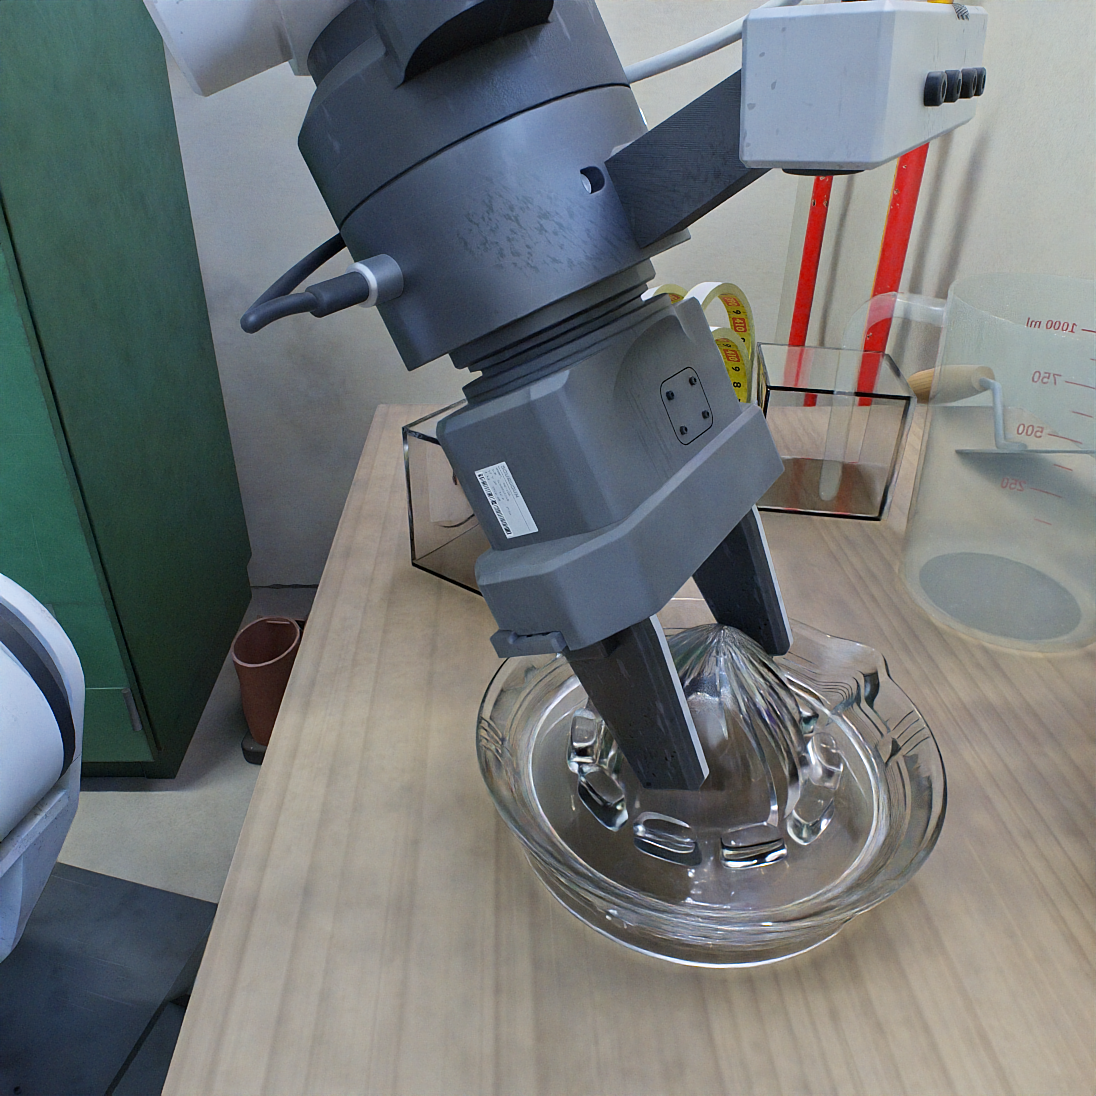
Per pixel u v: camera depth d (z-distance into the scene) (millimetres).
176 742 1119
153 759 1025
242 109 1108
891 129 136
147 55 996
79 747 451
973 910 262
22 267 737
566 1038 227
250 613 1437
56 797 457
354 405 1336
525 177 191
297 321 1262
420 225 197
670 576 216
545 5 177
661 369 232
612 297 214
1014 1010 234
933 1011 234
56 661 406
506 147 189
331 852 279
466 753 319
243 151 1136
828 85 133
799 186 1187
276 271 1222
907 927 257
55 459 813
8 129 708
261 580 1498
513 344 215
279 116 1116
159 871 987
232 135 1124
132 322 969
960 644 382
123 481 947
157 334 1042
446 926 256
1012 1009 234
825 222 1006
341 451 1376
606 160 196
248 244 1200
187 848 1017
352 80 189
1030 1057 222
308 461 1383
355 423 1352
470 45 181
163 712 1053
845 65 131
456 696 347
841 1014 233
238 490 1371
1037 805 300
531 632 218
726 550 282
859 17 126
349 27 195
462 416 222
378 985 239
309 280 1232
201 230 1186
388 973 242
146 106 998
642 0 1066
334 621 389
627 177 195
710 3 1071
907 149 149
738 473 249
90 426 868
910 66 138
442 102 186
